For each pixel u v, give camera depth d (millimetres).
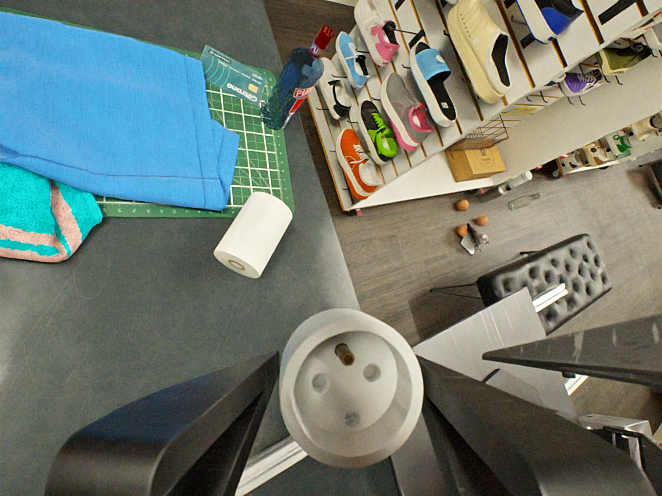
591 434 71
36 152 298
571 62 809
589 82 1565
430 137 1169
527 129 2084
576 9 725
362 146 1458
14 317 294
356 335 130
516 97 922
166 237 370
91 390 306
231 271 395
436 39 1084
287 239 441
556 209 2942
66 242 316
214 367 360
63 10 380
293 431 110
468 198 2378
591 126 1823
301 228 455
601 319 2827
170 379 338
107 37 383
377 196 1767
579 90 1570
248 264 354
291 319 415
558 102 1926
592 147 2585
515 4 883
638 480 60
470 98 1028
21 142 293
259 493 350
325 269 457
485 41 860
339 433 126
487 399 90
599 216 3319
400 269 1906
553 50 834
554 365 119
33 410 285
